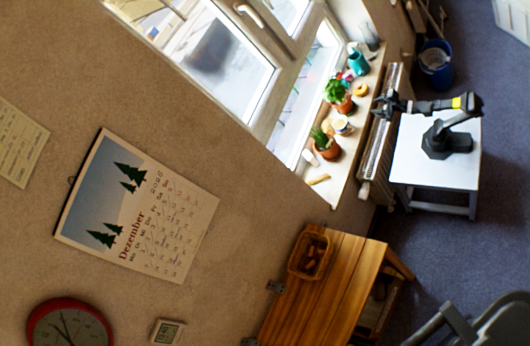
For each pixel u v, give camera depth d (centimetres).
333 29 176.7
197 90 87.9
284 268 130.2
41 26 51.7
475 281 137.0
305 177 167.0
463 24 212.6
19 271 54.5
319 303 113.1
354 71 175.0
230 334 111.6
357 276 109.6
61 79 59.0
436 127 131.7
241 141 103.0
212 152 95.1
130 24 88.8
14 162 52.8
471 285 137.6
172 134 84.2
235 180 103.4
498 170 154.6
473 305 130.8
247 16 123.4
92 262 70.3
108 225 72.5
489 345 41.9
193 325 97.5
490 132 167.4
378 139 167.8
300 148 167.0
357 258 113.2
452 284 145.9
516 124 154.7
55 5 52.8
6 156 51.1
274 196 118.7
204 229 95.7
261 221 115.3
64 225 63.5
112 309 74.9
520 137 149.9
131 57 71.4
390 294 142.9
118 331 76.4
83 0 57.9
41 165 58.5
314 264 120.2
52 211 61.5
